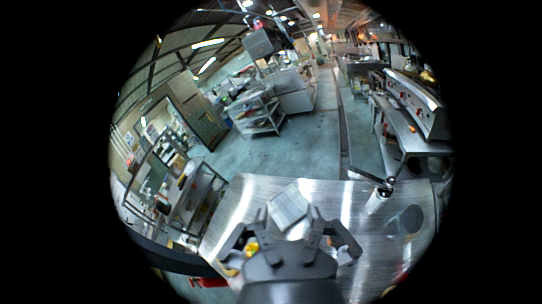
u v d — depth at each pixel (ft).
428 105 0.804
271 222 1.626
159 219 2.022
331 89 9.569
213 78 17.528
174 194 2.144
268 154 6.497
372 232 0.960
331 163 4.565
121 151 2.427
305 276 0.185
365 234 0.992
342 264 0.210
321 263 0.218
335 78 11.724
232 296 1.842
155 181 5.063
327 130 5.964
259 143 7.616
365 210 1.160
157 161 5.342
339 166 4.395
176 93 6.158
